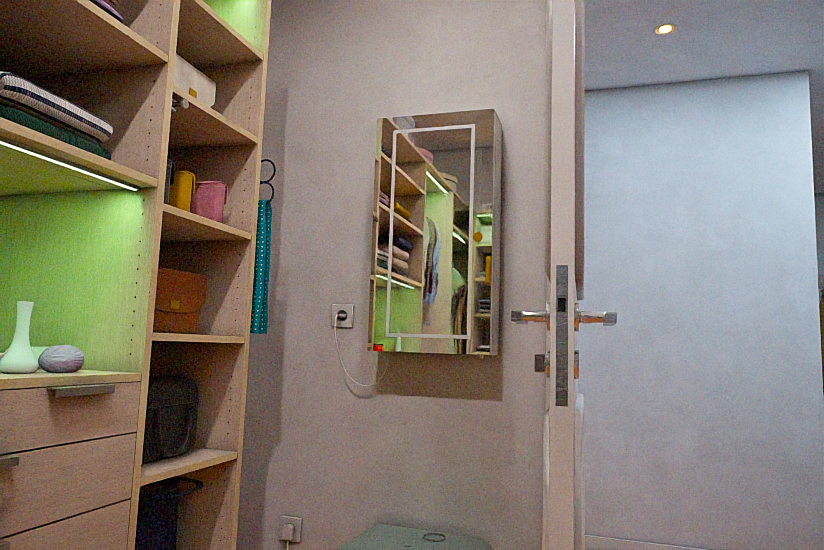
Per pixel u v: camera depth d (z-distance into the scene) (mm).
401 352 2058
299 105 2300
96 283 1390
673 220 3098
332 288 2165
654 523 2954
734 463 2884
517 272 1973
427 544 1741
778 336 2893
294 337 2186
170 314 1540
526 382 1922
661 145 3161
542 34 2047
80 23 1244
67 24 1249
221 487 1673
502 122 2051
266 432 2173
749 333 2932
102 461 1215
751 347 2922
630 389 3061
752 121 3044
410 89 2169
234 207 1773
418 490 1983
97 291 1386
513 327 1955
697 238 3054
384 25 2232
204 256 1783
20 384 1046
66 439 1134
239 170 1783
